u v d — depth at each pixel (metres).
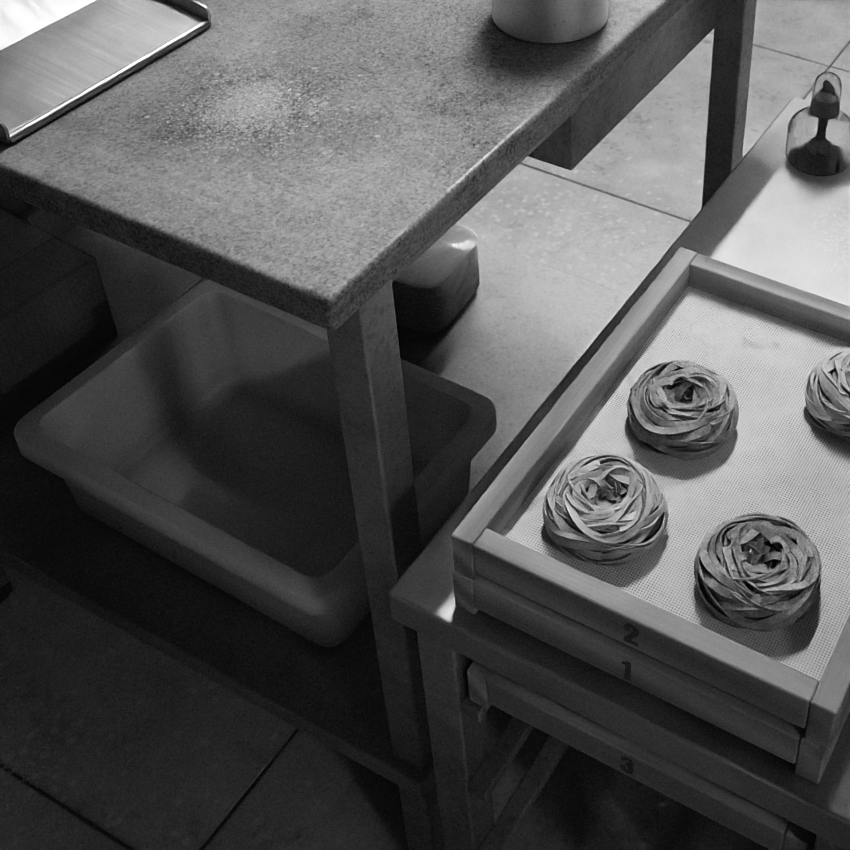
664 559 0.960
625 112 1.328
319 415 1.642
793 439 1.063
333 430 1.633
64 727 1.519
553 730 1.033
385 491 1.029
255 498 1.542
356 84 1.040
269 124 0.988
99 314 1.722
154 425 1.601
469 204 0.957
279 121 0.992
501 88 1.044
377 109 1.011
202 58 1.063
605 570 0.950
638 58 1.317
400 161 0.955
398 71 1.059
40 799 1.448
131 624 1.403
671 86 2.746
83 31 1.060
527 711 1.037
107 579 1.446
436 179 0.939
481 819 1.211
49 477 1.560
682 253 1.212
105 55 1.041
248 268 0.852
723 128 1.571
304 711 1.326
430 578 1.008
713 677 0.876
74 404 1.478
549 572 0.914
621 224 2.348
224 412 1.653
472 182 0.951
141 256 1.902
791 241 1.373
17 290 1.625
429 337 1.787
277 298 0.851
